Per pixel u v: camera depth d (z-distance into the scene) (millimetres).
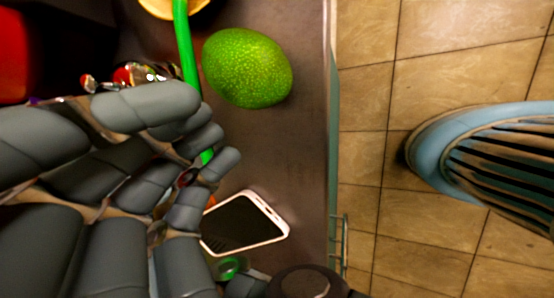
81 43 185
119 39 208
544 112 464
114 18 174
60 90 218
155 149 63
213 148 195
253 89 96
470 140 501
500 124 484
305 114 140
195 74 145
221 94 110
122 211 58
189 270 52
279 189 173
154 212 304
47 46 169
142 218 62
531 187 345
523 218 355
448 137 563
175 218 70
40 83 192
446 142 568
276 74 95
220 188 211
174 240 62
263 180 179
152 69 155
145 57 198
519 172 349
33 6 135
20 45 150
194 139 80
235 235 210
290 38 128
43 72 183
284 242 192
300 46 127
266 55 91
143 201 62
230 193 206
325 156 144
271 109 151
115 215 55
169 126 63
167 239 62
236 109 167
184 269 52
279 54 96
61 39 172
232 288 57
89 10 157
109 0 170
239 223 200
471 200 588
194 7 142
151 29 182
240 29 96
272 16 128
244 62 90
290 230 183
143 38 190
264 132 161
